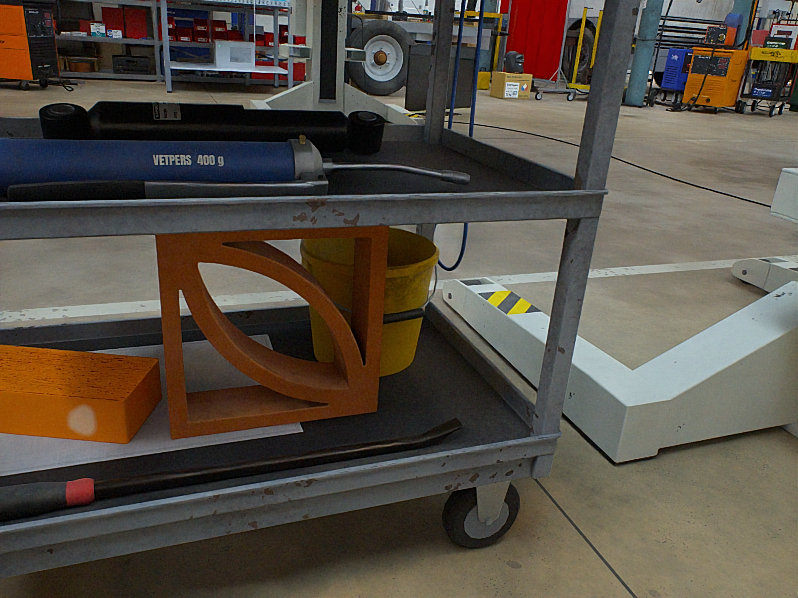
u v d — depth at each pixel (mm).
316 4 4895
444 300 1913
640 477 1193
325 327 1042
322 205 654
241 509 762
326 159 785
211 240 785
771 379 1283
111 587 888
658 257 2444
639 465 1227
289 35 6443
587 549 1015
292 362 956
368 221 678
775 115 8525
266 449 866
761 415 1316
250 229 638
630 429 1187
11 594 867
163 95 6072
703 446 1300
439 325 1252
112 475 797
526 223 2764
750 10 8129
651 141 5400
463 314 1766
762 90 8223
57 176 670
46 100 5239
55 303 1715
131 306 1728
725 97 7986
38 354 926
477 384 1064
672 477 1199
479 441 916
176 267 783
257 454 855
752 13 7943
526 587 937
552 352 849
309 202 648
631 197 3372
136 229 601
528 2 8766
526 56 8824
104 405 832
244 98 6285
